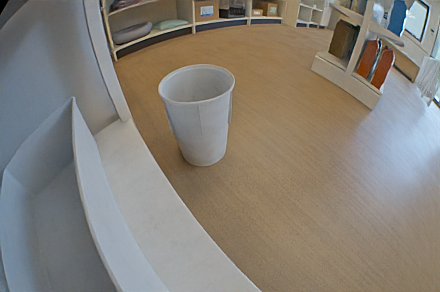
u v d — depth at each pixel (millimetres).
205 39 1216
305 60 1051
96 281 149
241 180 451
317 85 817
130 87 732
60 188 230
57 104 226
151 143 512
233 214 393
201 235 224
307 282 290
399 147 580
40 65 140
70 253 161
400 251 291
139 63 928
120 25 1035
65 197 221
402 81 1528
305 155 513
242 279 189
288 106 665
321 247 341
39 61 132
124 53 1048
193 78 411
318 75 908
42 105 189
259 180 453
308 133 575
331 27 2927
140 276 126
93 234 94
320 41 1623
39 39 103
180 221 234
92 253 175
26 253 82
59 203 210
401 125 711
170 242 213
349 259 313
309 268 311
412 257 262
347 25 719
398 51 1753
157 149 499
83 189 118
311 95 741
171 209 244
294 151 520
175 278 182
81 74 245
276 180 455
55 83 198
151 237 214
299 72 895
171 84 376
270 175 464
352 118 665
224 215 390
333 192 434
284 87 760
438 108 1588
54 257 141
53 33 127
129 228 216
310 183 452
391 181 457
